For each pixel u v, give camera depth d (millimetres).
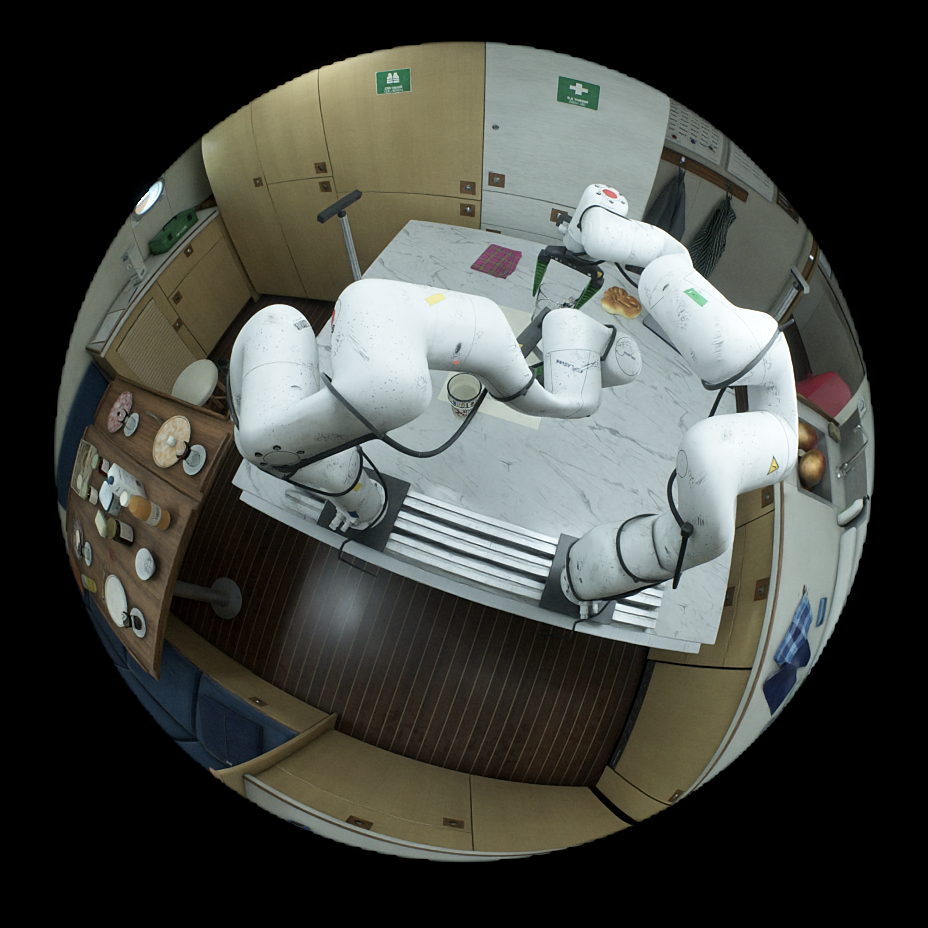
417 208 1454
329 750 1008
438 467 969
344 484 623
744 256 1445
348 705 1362
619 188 1078
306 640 1484
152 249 1388
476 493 940
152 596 845
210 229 1611
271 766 684
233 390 384
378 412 297
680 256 353
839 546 736
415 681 1427
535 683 1421
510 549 843
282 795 507
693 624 783
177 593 1131
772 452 283
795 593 702
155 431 1099
